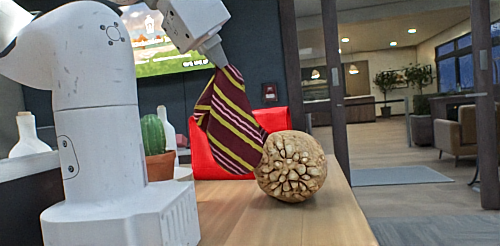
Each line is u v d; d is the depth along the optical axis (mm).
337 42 2555
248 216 417
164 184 348
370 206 2779
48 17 271
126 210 262
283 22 2458
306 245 315
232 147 402
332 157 780
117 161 277
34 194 311
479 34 2342
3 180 290
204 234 370
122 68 285
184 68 2543
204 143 656
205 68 2508
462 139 3726
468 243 1951
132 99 297
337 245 308
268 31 2508
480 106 2383
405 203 2763
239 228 378
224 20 357
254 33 2532
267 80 2544
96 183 268
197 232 347
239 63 2579
